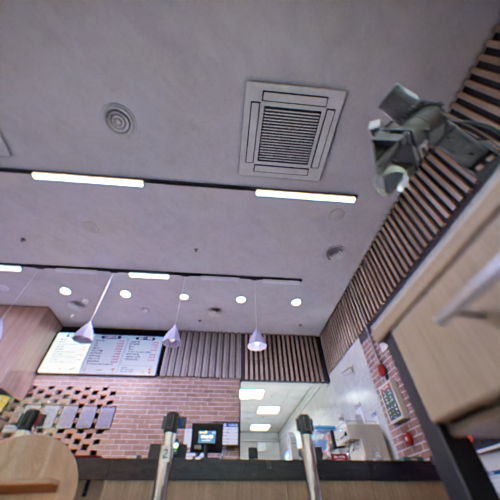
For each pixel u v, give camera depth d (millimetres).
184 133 2760
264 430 8832
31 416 1343
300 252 3966
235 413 4526
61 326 5313
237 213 3466
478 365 303
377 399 3531
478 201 313
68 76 2406
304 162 2939
